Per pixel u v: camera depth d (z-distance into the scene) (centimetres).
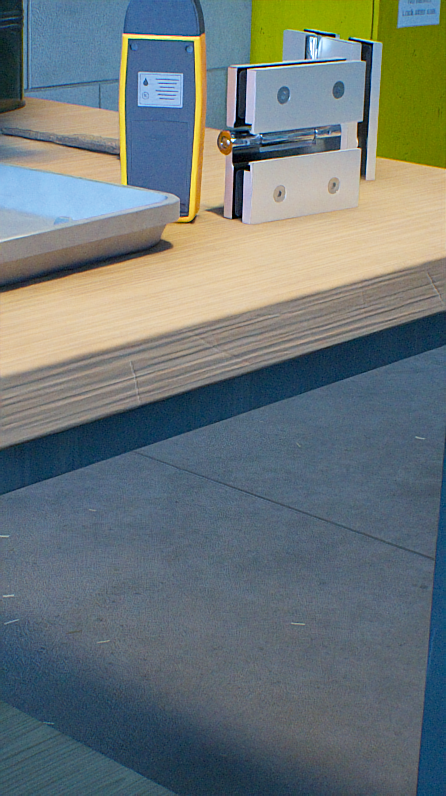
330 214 107.6
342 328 92.1
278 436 317.7
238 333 85.3
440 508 121.7
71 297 85.8
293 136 107.0
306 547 267.0
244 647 232.7
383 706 217.5
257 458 305.8
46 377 75.6
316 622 240.9
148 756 203.7
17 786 156.4
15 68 146.3
